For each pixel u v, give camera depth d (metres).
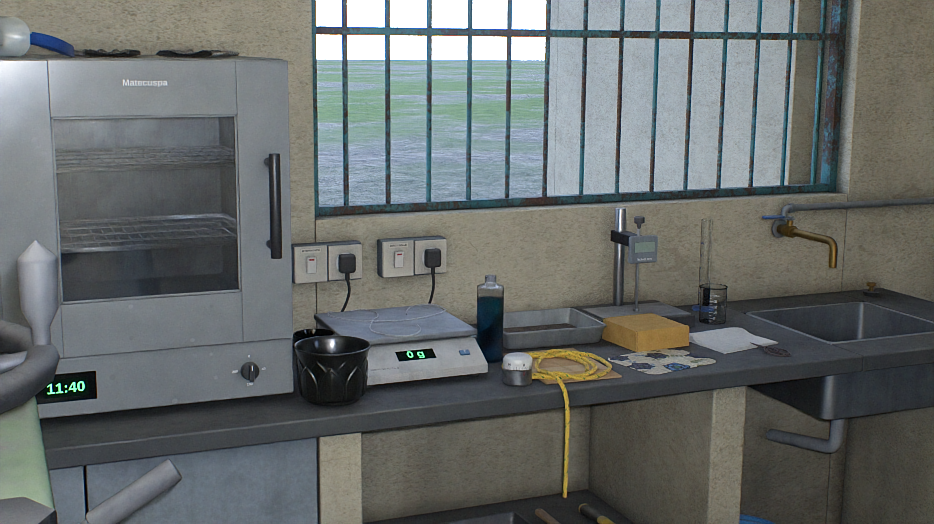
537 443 3.187
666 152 4.160
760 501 3.516
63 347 2.182
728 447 2.709
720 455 2.704
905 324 3.201
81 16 2.564
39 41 2.133
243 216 2.268
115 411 2.300
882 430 3.452
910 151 3.508
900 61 3.437
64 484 2.140
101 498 2.170
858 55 3.376
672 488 2.858
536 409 2.451
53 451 2.088
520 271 3.079
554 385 2.502
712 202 3.271
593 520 3.029
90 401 2.227
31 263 0.902
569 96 4.816
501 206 3.092
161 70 2.164
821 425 3.556
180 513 2.233
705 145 3.933
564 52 4.833
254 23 2.708
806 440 3.290
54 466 2.093
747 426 3.450
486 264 3.038
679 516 2.837
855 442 3.564
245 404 2.352
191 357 2.286
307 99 2.786
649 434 2.944
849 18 3.396
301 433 2.261
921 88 3.484
